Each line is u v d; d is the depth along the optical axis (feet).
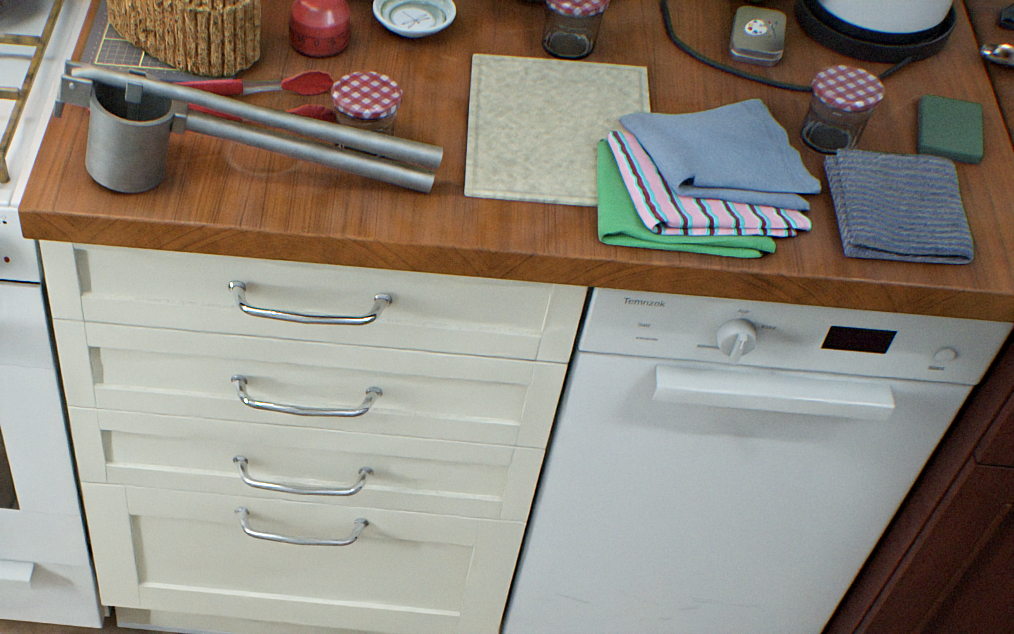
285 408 5.094
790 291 4.407
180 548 6.173
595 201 4.524
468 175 4.590
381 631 6.519
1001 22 5.204
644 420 5.178
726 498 5.500
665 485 5.472
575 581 6.064
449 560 6.042
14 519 6.147
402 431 5.339
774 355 4.818
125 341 5.086
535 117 4.793
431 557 6.037
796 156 4.673
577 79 4.936
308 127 4.354
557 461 5.420
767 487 5.420
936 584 5.466
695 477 5.415
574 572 6.010
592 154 4.675
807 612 6.078
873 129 4.820
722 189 4.474
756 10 5.151
